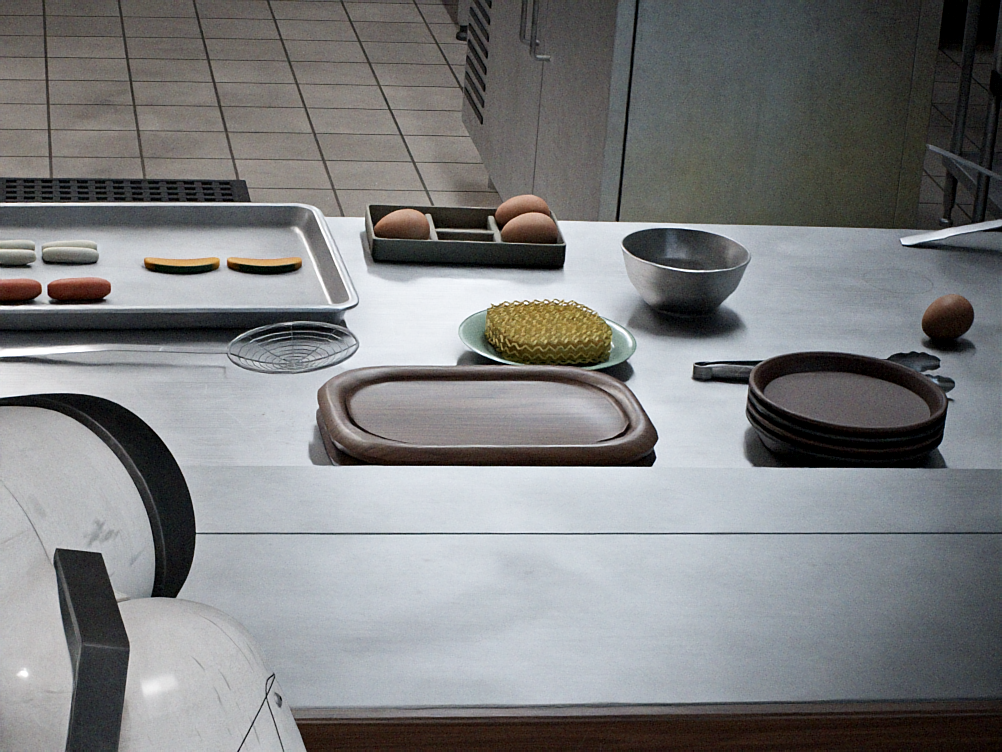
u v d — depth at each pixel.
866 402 2.358
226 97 6.399
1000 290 2.757
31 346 2.468
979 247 2.878
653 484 2.138
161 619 0.947
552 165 4.874
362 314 2.586
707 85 4.430
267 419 2.344
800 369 2.414
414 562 1.990
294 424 2.337
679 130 4.457
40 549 0.971
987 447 2.377
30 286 2.552
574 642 1.889
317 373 2.445
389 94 6.494
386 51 6.846
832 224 4.556
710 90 4.434
